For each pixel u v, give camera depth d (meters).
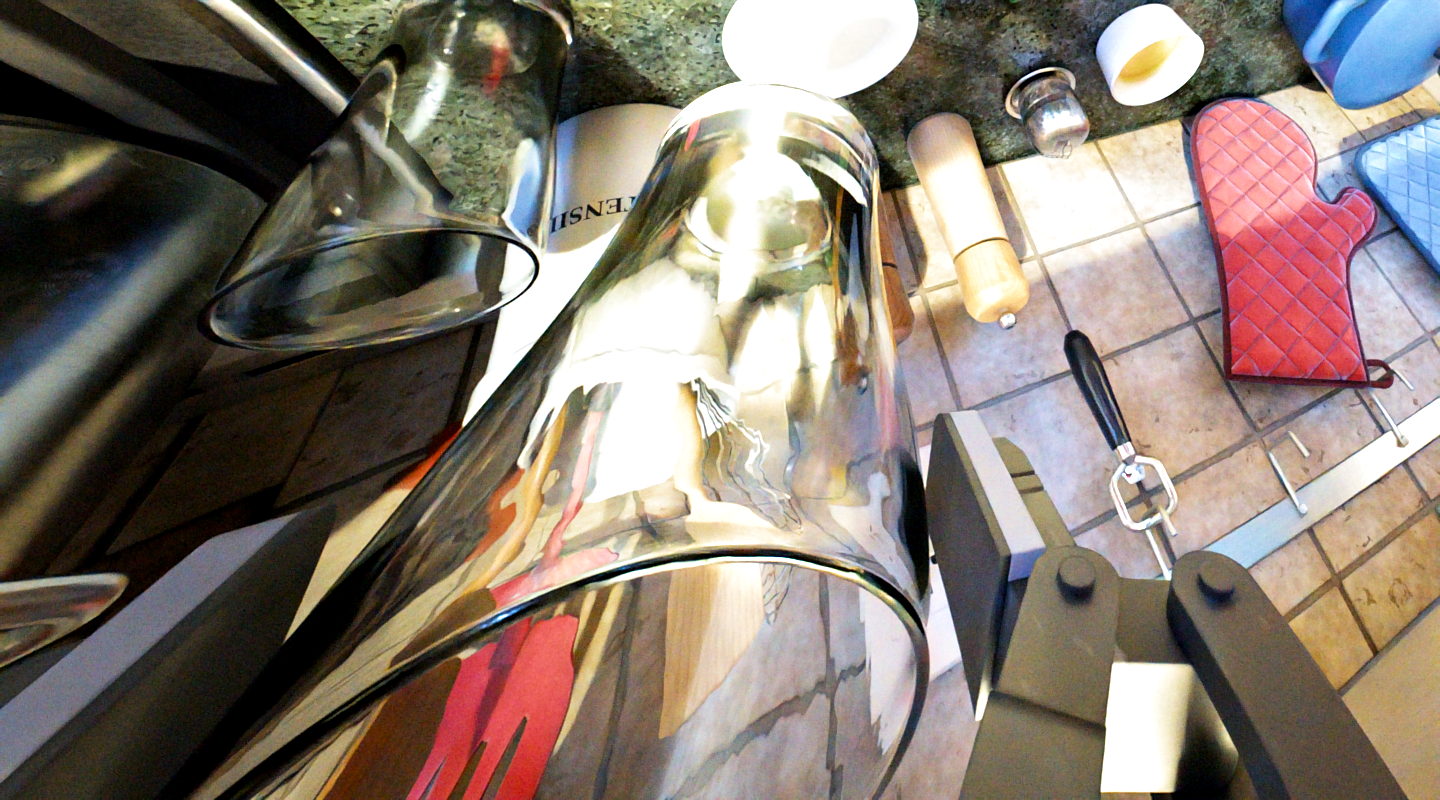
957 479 0.101
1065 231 0.594
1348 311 0.537
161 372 0.262
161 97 0.267
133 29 0.283
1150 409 0.488
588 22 0.357
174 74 0.298
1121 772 0.074
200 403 0.377
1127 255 0.588
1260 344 0.499
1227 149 0.645
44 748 0.061
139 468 0.370
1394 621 0.413
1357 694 0.364
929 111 0.543
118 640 0.067
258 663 0.078
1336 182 0.699
